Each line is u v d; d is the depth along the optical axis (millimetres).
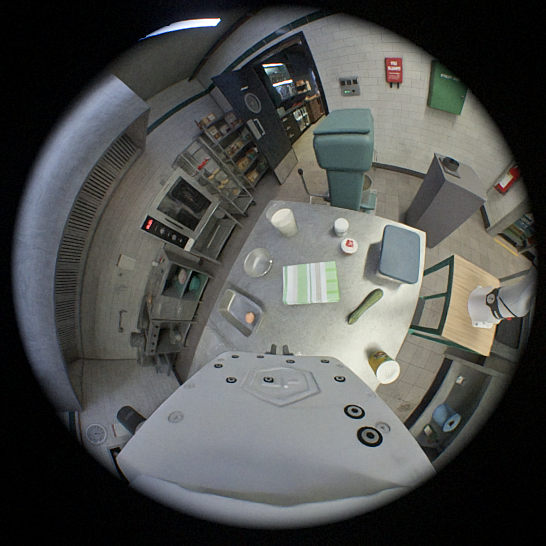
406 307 300
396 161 1056
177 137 1082
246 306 595
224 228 2095
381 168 1333
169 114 750
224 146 1766
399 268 289
